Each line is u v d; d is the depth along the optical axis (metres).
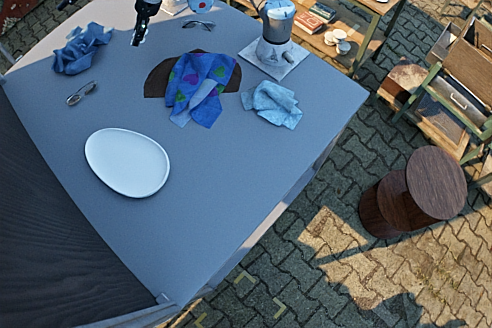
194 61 0.852
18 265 0.284
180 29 0.982
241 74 0.898
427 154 1.160
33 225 0.409
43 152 0.808
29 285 0.274
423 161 1.148
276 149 0.812
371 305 1.490
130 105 0.864
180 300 0.670
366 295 1.511
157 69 0.873
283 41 0.826
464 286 1.500
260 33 0.972
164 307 0.566
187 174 0.785
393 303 1.489
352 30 1.836
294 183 0.778
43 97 0.886
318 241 1.624
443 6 2.282
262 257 1.592
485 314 1.417
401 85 1.658
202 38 0.963
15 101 0.885
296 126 0.838
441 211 1.069
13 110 0.852
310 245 1.617
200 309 1.488
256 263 1.581
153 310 0.495
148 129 0.833
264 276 1.556
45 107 0.870
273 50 0.858
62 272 0.378
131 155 0.793
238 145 0.816
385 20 2.299
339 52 1.751
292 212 1.685
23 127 0.829
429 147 1.172
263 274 1.559
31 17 2.399
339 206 1.696
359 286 1.531
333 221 1.666
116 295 0.486
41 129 0.838
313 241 1.625
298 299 1.510
